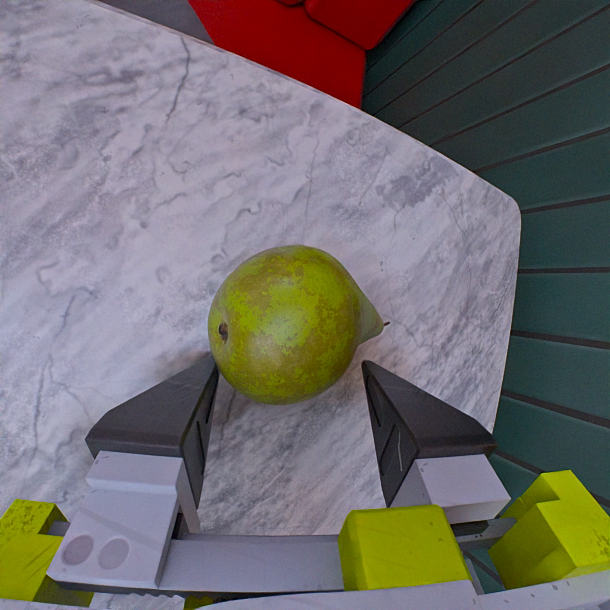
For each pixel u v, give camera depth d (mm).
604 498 200
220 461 140
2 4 87
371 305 138
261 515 152
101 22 102
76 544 54
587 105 233
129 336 119
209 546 60
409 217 181
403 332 185
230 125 129
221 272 134
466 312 214
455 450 77
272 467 152
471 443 78
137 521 60
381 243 173
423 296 191
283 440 154
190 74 119
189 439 77
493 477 72
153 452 71
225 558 59
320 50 455
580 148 238
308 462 162
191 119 122
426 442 78
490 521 78
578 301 235
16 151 94
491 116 324
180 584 53
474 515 69
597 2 223
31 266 100
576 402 228
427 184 187
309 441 161
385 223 173
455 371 214
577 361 232
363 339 135
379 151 168
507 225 234
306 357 92
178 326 127
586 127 234
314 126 148
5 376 98
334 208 157
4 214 95
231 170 132
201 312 131
